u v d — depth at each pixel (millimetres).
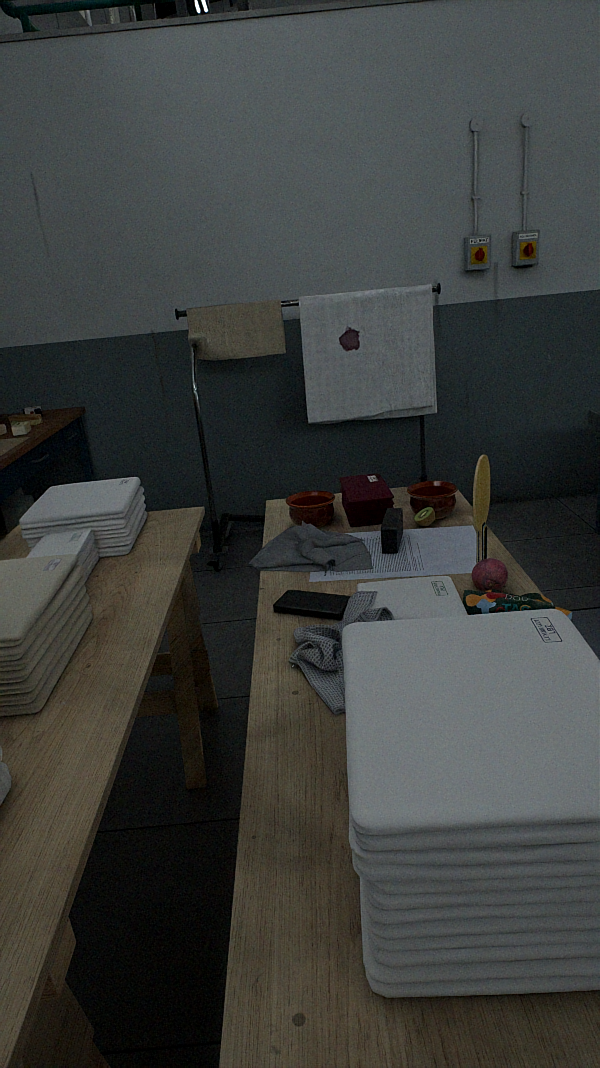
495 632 839
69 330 3731
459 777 610
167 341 3769
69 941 796
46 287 3649
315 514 1846
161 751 2230
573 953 630
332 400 3495
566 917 621
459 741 656
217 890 1699
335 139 3446
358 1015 643
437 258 3662
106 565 1768
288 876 800
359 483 1978
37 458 3113
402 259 3658
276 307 3334
